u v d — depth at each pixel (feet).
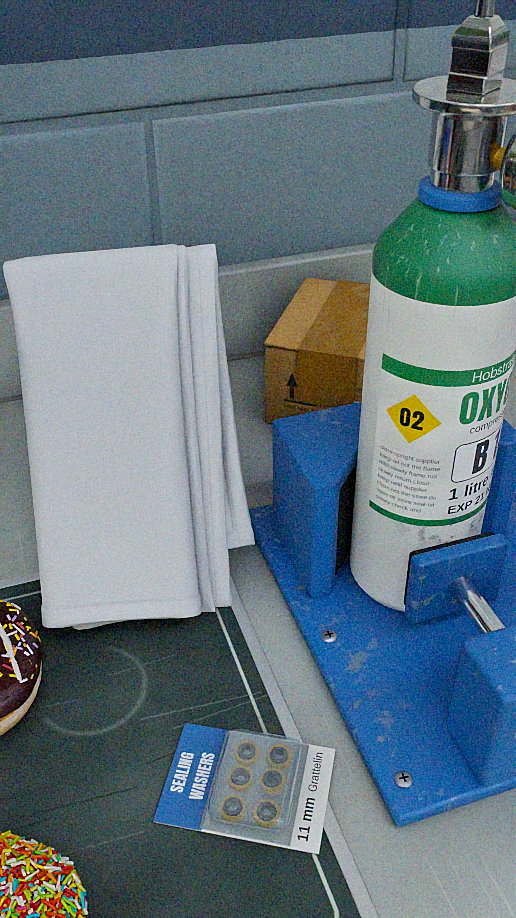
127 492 1.763
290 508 1.855
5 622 1.713
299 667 1.752
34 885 1.306
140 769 1.570
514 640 1.442
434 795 1.487
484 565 1.672
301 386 2.317
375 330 1.502
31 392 1.739
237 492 1.872
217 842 1.458
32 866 1.332
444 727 1.596
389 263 1.412
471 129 1.289
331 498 1.697
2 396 2.545
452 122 1.294
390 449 1.582
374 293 1.478
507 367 1.496
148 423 1.752
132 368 1.757
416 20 2.406
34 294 1.742
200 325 1.800
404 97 2.524
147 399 1.752
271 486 2.217
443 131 1.312
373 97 2.498
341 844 1.451
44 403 1.738
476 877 1.406
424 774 1.519
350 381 2.258
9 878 1.305
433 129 1.334
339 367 2.244
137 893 1.391
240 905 1.374
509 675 1.385
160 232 2.529
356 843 1.454
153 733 1.631
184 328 1.786
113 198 2.417
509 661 1.407
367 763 1.551
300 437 1.800
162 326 1.753
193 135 2.390
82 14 2.129
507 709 1.360
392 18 2.379
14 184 2.309
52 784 1.548
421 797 1.484
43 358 1.739
